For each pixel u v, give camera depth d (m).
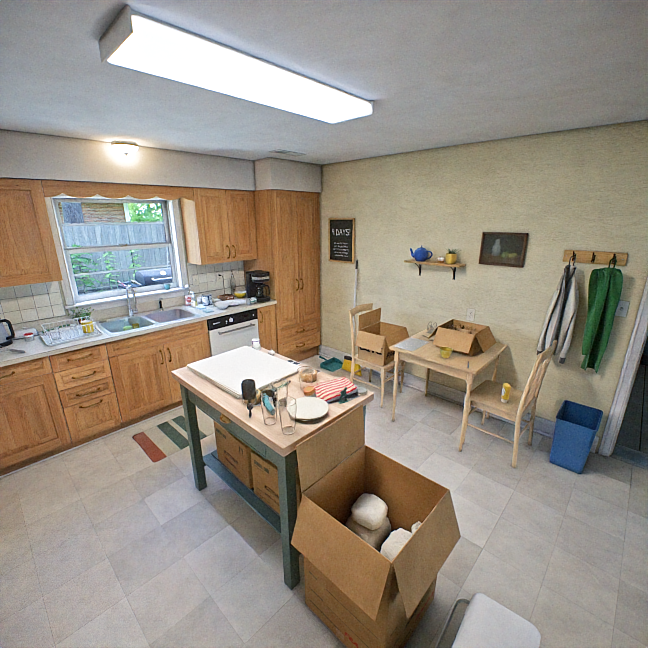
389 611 1.242
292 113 2.044
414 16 1.050
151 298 3.531
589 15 1.027
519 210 2.735
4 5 0.950
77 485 2.418
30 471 2.549
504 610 1.320
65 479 2.473
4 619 1.577
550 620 1.573
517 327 2.943
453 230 3.140
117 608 1.638
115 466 2.611
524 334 2.916
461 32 1.141
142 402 3.095
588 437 2.387
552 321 2.636
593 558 1.863
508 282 2.913
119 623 1.574
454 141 2.808
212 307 3.664
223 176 3.481
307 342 4.513
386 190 3.524
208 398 1.828
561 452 2.541
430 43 1.217
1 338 2.536
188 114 2.036
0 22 1.033
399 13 1.034
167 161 3.063
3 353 2.424
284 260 3.945
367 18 1.062
